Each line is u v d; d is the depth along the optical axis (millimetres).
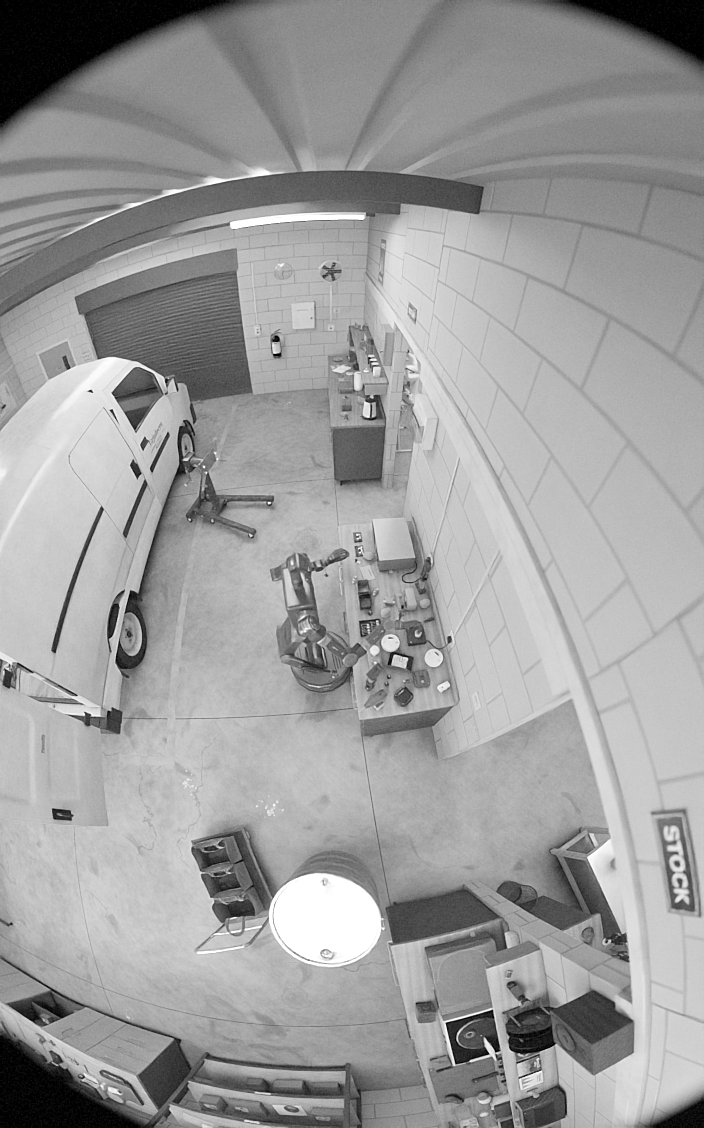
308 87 147
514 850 2261
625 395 626
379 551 2524
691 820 464
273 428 5034
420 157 634
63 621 1710
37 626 1468
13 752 1001
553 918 1553
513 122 249
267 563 3621
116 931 1344
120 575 2556
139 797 2156
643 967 387
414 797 2498
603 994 480
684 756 525
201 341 4630
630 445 651
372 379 3324
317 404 5515
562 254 650
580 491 858
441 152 535
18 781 951
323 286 4274
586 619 888
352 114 268
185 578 3417
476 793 2539
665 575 602
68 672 1691
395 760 2660
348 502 4215
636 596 695
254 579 3496
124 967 1125
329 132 366
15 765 978
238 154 467
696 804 463
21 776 990
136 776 2253
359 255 3927
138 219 665
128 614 2689
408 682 2143
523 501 1170
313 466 4555
